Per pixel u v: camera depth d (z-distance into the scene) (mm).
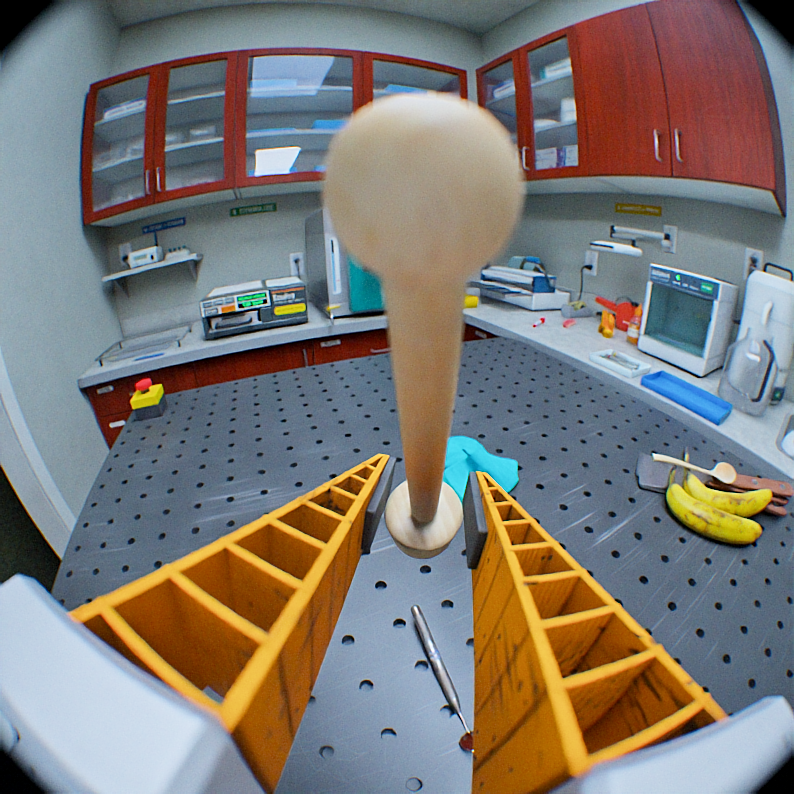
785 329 507
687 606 241
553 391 735
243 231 1470
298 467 512
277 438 586
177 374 1111
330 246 1195
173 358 1046
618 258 1217
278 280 1362
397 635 273
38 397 645
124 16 492
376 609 300
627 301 1165
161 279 1386
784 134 329
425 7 1061
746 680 130
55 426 724
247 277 1578
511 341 1075
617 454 509
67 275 826
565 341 1044
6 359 492
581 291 1423
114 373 960
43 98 349
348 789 137
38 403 642
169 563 326
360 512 61
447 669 239
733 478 344
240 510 422
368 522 67
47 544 883
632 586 286
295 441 577
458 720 193
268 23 941
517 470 493
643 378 717
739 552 276
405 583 328
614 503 408
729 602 221
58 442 728
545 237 1580
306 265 1677
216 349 1104
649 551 323
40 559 811
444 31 1259
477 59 1417
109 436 1063
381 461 91
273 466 513
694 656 186
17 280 521
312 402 710
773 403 596
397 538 83
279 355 1253
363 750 170
